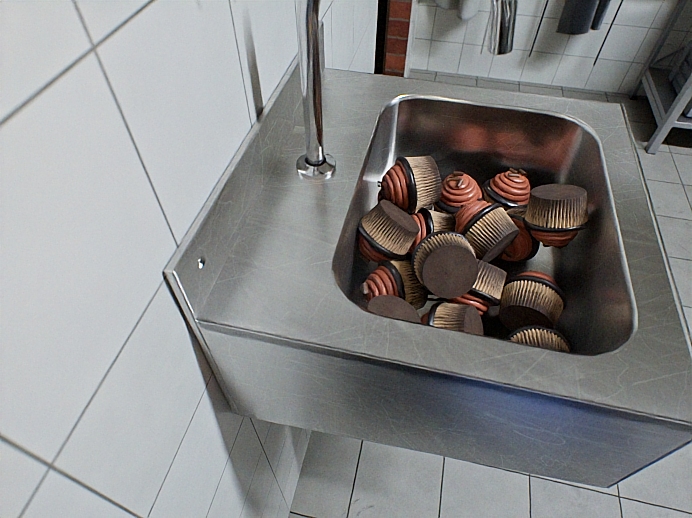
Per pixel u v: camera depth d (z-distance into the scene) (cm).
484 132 57.6
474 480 106.6
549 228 47.0
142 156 26.7
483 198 57.4
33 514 23.1
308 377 38.5
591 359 33.3
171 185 30.3
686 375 32.6
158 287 31.0
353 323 35.2
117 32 22.9
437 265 43.2
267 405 46.0
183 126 30.5
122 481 30.9
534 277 46.3
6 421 20.4
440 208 57.3
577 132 53.1
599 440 35.1
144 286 29.3
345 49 74.7
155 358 32.3
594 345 41.6
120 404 29.0
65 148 21.0
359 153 48.6
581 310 46.1
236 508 59.5
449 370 32.7
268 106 43.5
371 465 108.6
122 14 23.0
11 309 19.6
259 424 63.4
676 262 149.3
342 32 70.5
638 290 37.3
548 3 194.0
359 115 53.2
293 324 35.1
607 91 215.9
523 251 52.1
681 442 32.4
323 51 57.9
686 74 181.9
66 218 21.8
